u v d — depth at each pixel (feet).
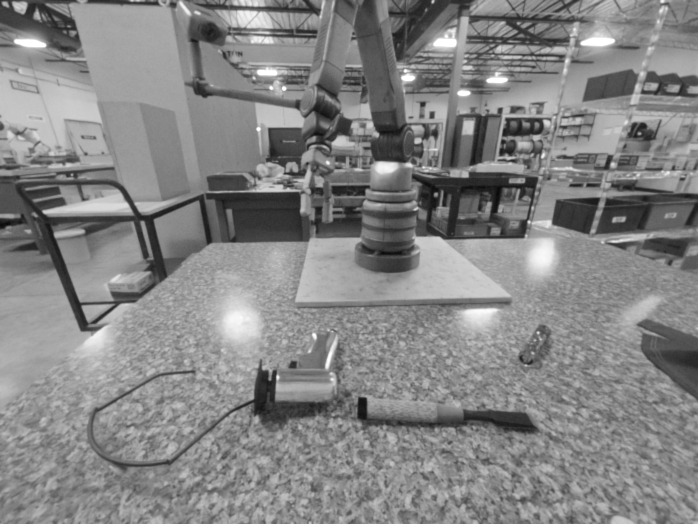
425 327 2.025
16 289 8.028
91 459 1.163
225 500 1.028
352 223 15.140
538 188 6.500
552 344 1.850
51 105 31.008
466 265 2.947
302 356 1.541
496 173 10.961
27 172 10.079
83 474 1.109
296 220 5.465
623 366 1.663
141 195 5.524
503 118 17.794
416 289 2.444
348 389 1.503
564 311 2.225
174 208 5.626
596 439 1.245
